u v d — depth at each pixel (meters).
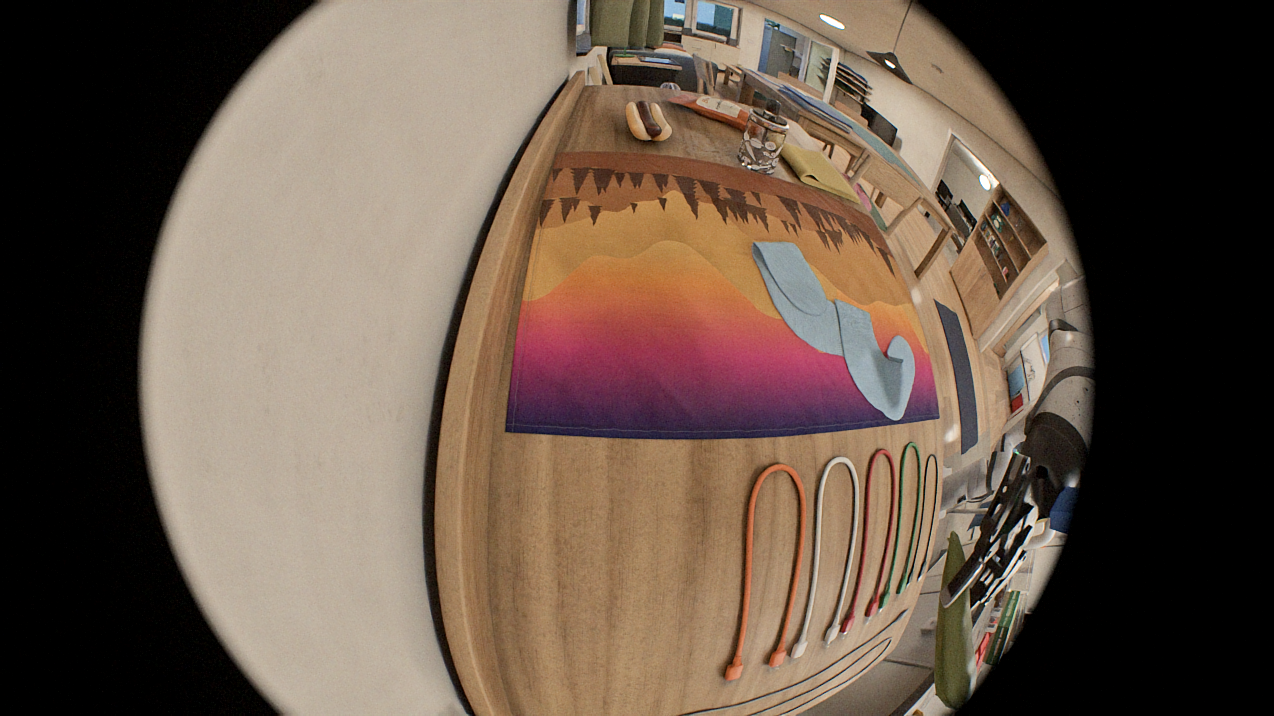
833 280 0.350
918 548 0.210
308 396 0.094
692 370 0.298
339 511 0.106
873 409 0.287
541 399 0.285
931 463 0.258
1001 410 1.059
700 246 0.353
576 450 0.271
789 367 0.302
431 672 0.117
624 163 0.414
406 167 0.146
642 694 0.178
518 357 0.298
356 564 0.105
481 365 0.242
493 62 0.183
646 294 0.326
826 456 0.270
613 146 0.436
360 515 0.126
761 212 0.386
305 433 0.089
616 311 0.318
